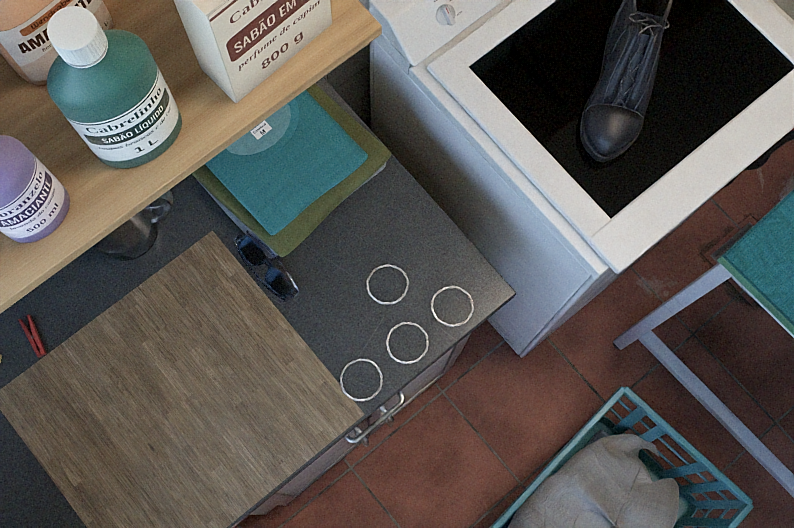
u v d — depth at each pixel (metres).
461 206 1.975
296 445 1.575
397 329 1.630
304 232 1.622
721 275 1.722
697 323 2.508
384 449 2.412
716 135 1.626
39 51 1.027
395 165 1.706
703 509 2.385
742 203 2.595
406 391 2.061
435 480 2.394
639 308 2.516
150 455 1.567
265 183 1.619
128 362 1.606
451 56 1.659
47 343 1.615
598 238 1.575
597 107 1.576
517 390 2.456
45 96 1.095
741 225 2.579
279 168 1.626
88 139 0.990
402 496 2.383
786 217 1.667
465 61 1.657
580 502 2.191
